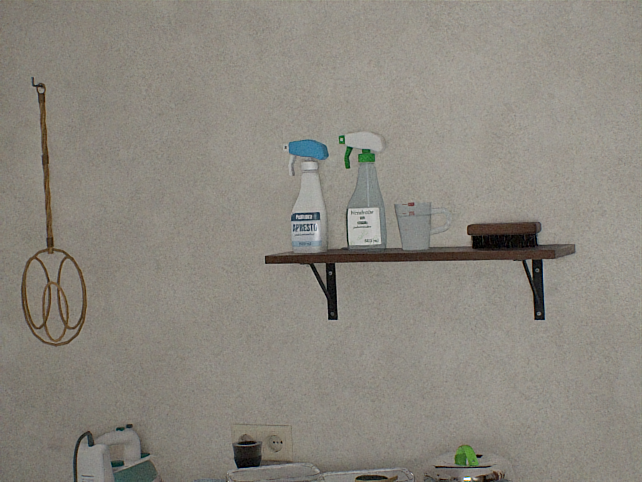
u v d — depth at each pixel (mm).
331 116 3075
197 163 3218
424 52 2979
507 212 2928
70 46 3335
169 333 3277
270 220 3152
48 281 3395
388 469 2875
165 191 3257
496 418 2967
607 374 2866
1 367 3478
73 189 3358
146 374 3310
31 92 3389
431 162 2989
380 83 3024
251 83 3149
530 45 2885
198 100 3206
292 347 3150
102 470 2934
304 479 2846
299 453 3161
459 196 2968
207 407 3249
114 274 3328
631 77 2807
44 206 3395
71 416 3403
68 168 3360
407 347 3038
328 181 3088
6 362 3471
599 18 2825
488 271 2953
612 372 2861
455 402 3002
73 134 3348
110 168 3313
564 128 2868
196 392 3258
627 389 2851
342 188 3076
